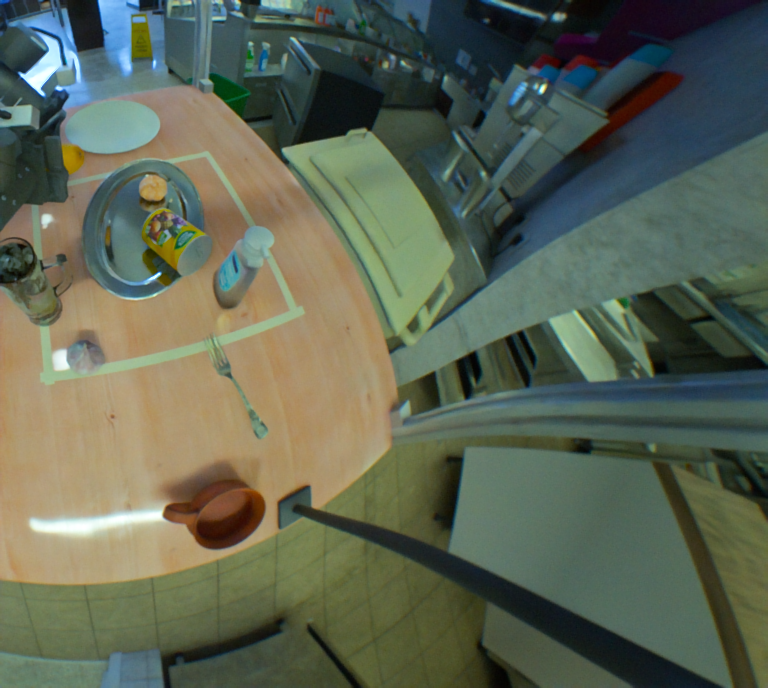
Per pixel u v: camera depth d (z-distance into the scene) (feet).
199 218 1.617
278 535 1.222
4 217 1.017
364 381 0.729
